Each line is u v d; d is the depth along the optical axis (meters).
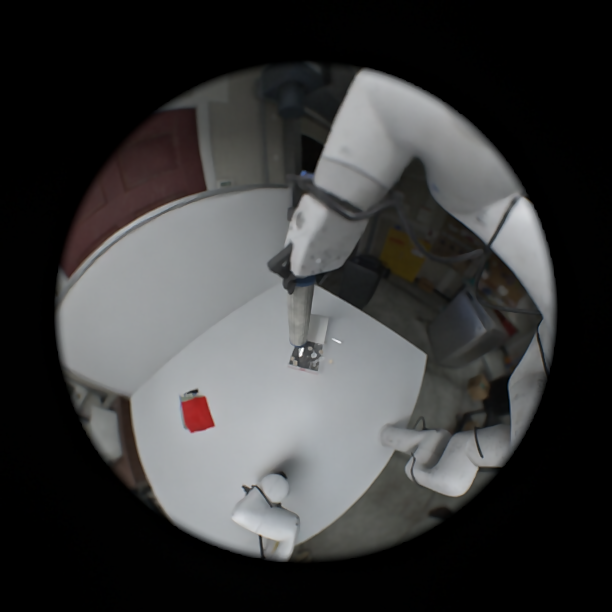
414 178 1.101
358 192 0.065
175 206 0.233
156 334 0.396
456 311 0.894
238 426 0.351
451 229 1.133
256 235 0.640
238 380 0.499
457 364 0.867
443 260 0.078
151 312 0.343
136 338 0.286
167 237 0.280
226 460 0.228
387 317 1.675
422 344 1.310
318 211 0.085
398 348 0.604
